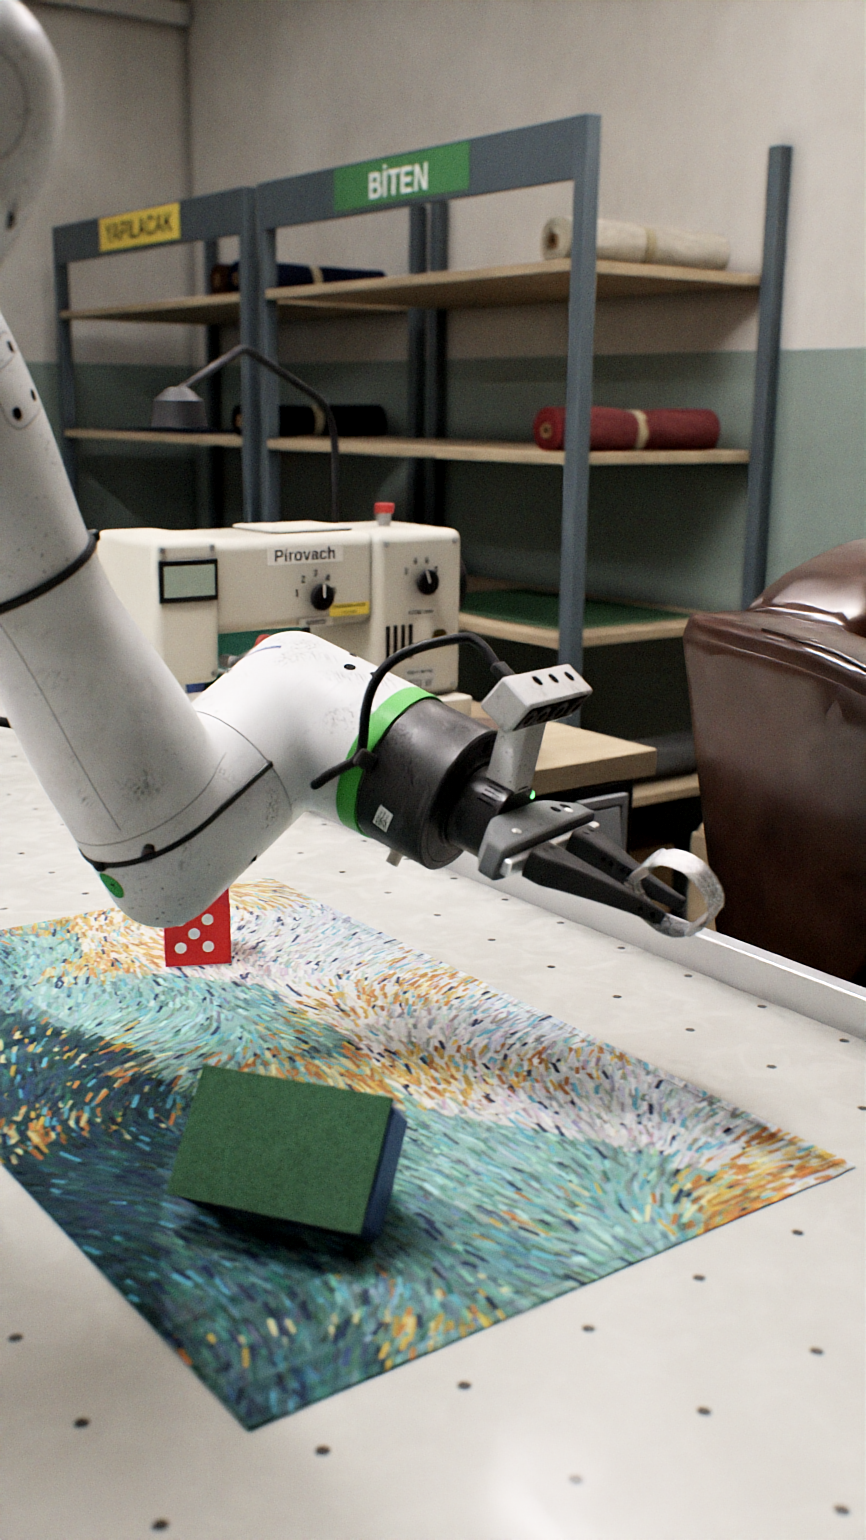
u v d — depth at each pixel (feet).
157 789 2.939
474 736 3.114
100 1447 2.088
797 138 10.074
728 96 10.494
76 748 2.867
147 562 5.760
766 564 10.760
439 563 6.506
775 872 4.451
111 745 2.873
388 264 13.918
